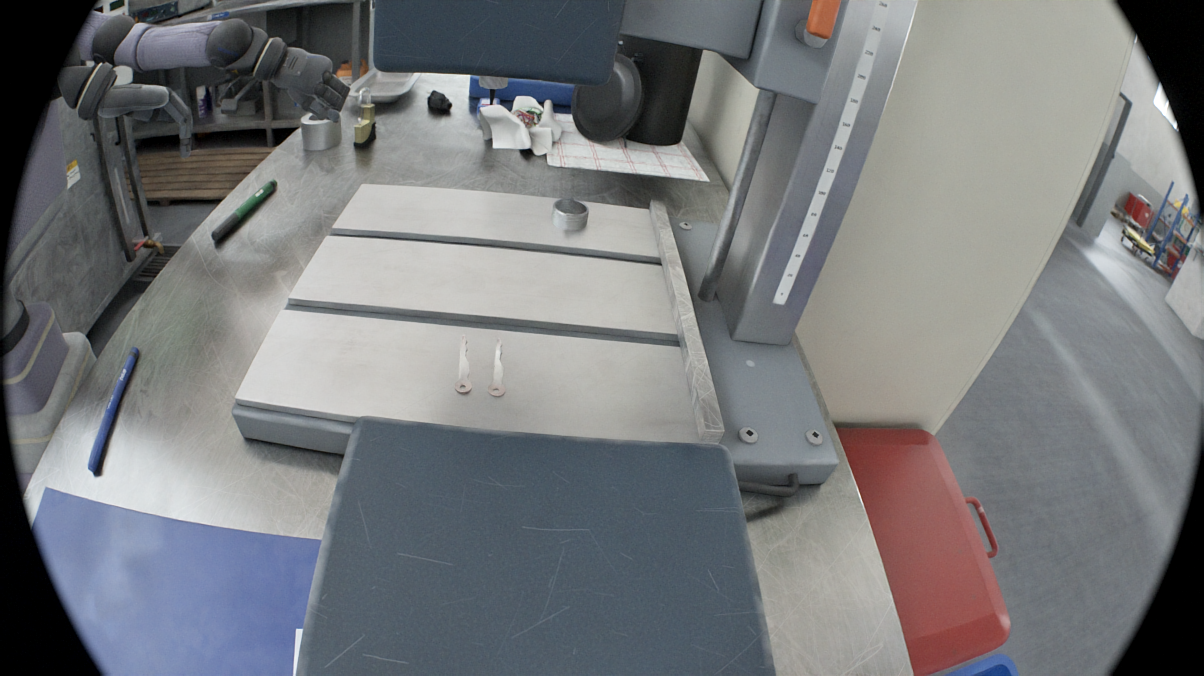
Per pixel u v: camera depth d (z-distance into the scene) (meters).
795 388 0.457
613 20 0.274
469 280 0.482
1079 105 0.450
